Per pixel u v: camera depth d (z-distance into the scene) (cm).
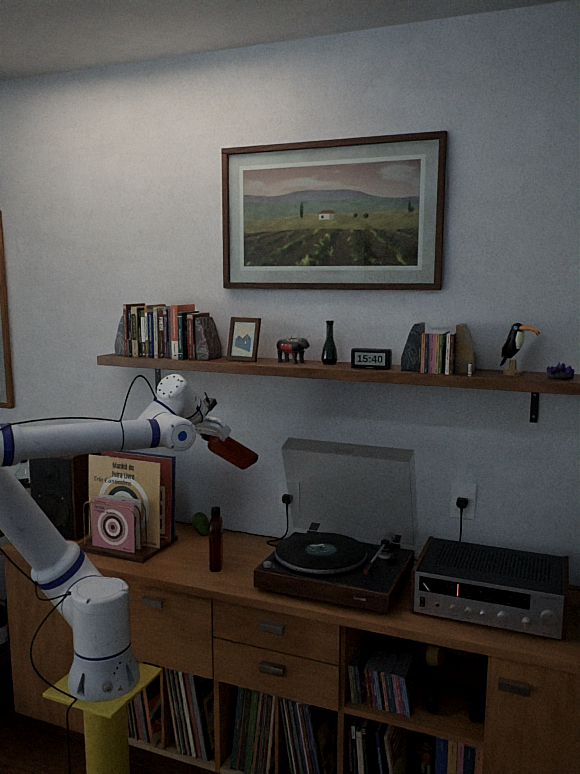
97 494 252.1
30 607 248.9
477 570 198.5
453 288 220.2
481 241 214.8
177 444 196.4
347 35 221.2
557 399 213.0
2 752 253.0
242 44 233.3
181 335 241.5
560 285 207.8
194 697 229.3
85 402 284.9
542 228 207.4
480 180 212.2
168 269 260.0
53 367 288.7
